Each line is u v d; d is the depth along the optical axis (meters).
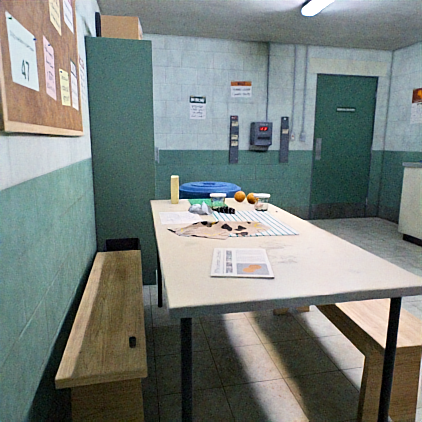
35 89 1.151
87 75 2.459
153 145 2.641
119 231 2.708
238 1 3.274
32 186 1.135
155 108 4.473
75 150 1.929
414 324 1.379
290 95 4.809
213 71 4.537
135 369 1.099
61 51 1.582
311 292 0.958
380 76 5.033
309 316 2.351
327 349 1.980
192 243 1.404
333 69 4.864
